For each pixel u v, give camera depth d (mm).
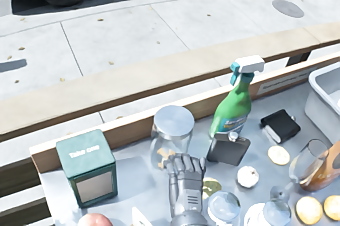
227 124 787
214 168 783
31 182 869
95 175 582
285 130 872
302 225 696
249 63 659
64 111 724
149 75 849
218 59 940
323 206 738
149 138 820
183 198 497
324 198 755
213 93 839
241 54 976
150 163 768
